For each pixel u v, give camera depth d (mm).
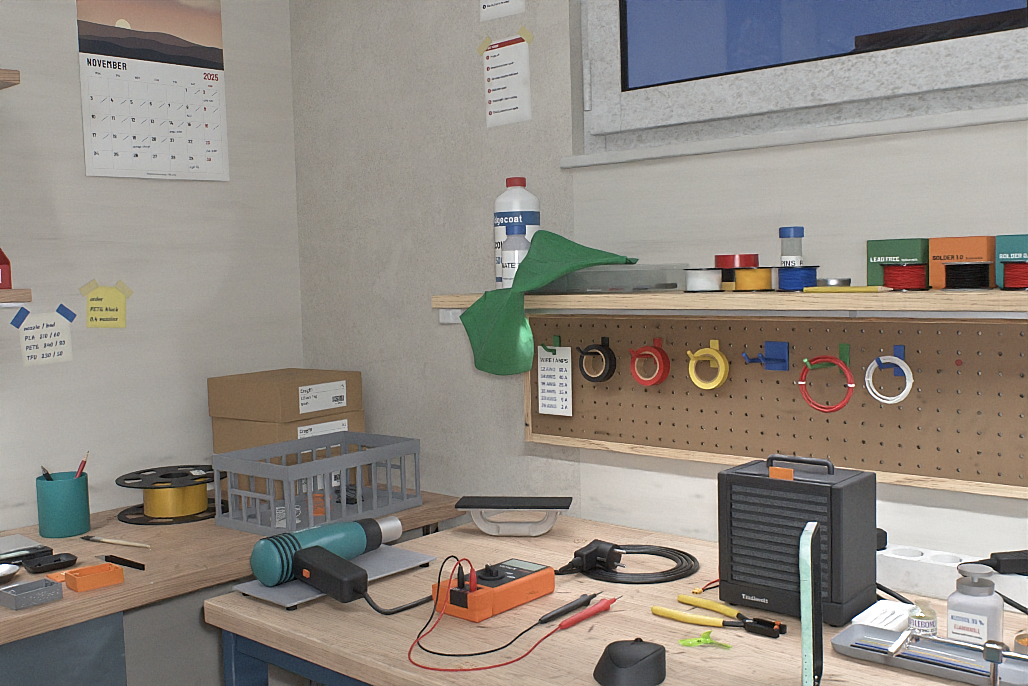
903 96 1357
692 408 1552
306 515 1765
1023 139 1243
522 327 1519
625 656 1028
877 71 1360
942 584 1246
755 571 1231
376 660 1109
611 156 1634
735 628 1174
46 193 1792
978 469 1282
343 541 1403
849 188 1392
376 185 2025
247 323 2110
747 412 1491
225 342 2072
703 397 1538
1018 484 1251
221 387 1955
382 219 2020
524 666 1080
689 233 1563
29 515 1781
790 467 1262
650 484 1641
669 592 1311
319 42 2112
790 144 1438
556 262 1484
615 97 1641
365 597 1246
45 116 1787
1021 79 1246
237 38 2077
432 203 1925
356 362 2101
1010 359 1248
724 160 1515
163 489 1784
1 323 1739
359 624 1224
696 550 1500
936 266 1235
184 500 1794
